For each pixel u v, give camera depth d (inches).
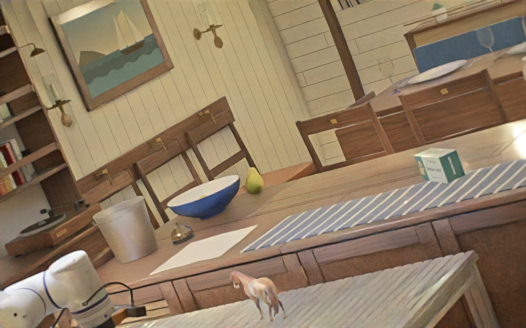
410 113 254.85
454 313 168.73
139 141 307.38
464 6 321.16
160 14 322.94
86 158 293.04
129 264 203.21
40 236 256.15
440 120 278.37
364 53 349.37
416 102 253.47
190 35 329.99
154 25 318.65
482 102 272.76
